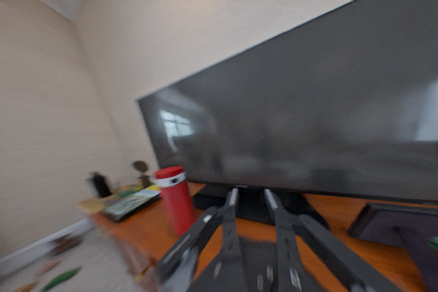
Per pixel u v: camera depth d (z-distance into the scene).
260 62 0.223
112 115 0.950
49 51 0.694
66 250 0.634
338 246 0.058
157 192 0.414
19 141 0.584
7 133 0.557
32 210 0.602
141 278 0.254
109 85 0.843
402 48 0.154
